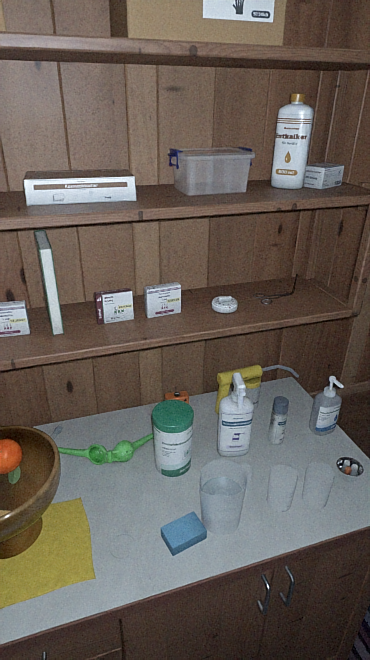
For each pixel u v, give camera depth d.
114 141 1.018
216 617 1.043
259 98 1.076
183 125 1.050
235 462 1.179
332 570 1.118
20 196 0.926
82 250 1.118
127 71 0.959
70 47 0.673
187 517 0.989
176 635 1.023
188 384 1.445
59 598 0.855
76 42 0.672
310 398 1.435
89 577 0.891
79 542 0.962
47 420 1.335
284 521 1.016
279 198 0.937
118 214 0.820
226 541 0.969
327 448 1.230
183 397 1.259
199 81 1.015
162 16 0.727
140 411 1.366
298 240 1.311
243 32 0.774
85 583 0.882
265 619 1.122
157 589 0.873
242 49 0.751
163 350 1.347
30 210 0.814
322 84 1.109
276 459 1.191
